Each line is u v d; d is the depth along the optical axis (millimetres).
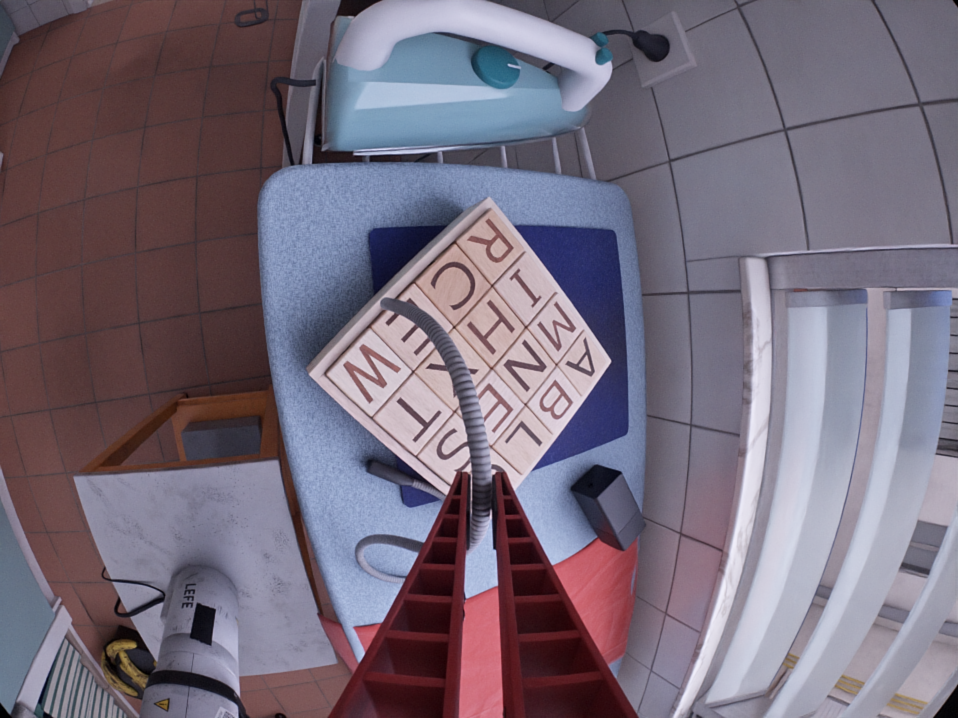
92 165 714
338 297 283
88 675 550
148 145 803
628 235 412
